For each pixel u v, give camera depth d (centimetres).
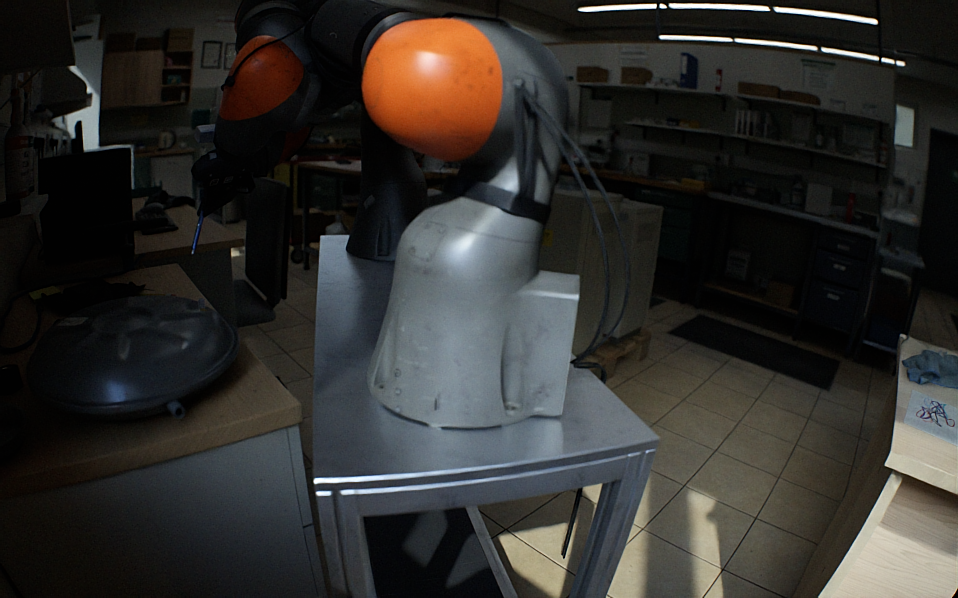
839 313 265.2
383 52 47.5
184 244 132.8
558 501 150.5
